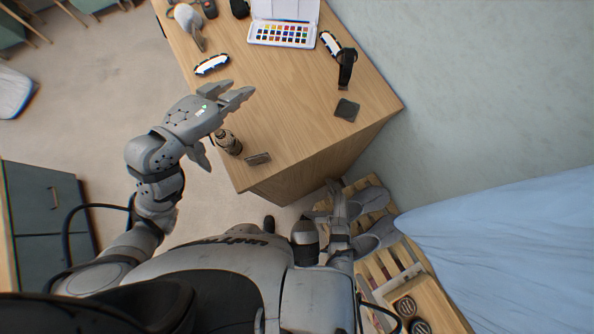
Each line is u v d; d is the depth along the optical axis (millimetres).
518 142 318
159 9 603
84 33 1800
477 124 363
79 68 1705
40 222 1072
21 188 1067
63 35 1803
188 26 545
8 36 1607
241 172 468
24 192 1070
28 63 1739
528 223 182
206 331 183
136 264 314
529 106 284
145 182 300
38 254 1002
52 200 1174
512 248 233
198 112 326
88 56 1734
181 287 157
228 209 1363
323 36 541
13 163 1087
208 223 1345
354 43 545
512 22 260
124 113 1580
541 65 254
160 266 244
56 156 1510
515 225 194
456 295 413
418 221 355
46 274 994
